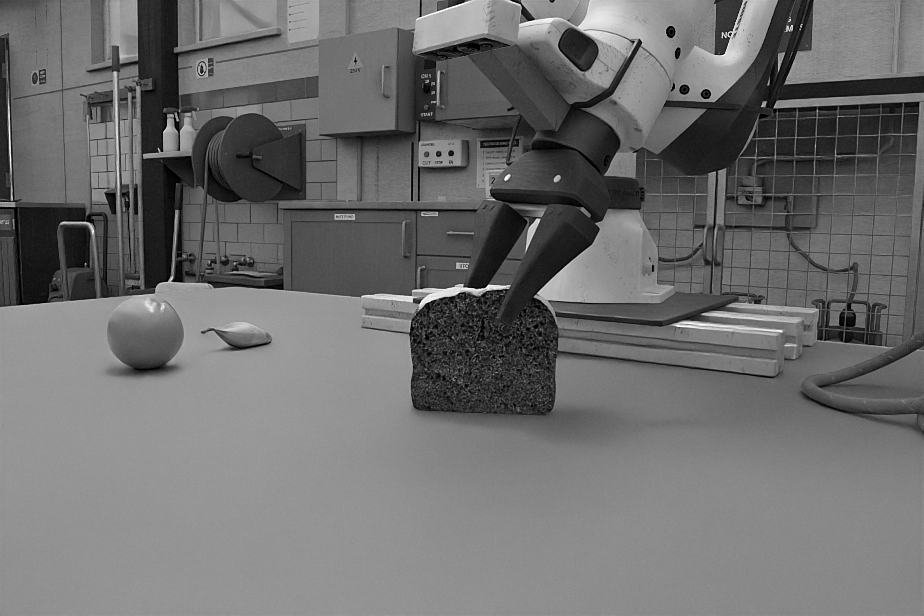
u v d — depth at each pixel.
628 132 0.541
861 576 0.288
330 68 3.247
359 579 0.284
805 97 2.085
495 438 0.472
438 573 0.290
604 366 0.710
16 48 4.991
